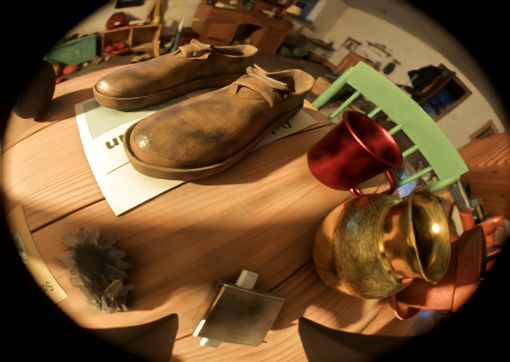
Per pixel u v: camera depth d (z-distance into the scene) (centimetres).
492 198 90.6
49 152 10.3
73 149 11.8
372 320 11.8
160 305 8.5
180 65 15.9
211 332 6.6
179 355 5.6
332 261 10.2
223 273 11.7
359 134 20.6
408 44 199.1
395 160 16.7
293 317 10.8
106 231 10.1
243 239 13.9
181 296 9.6
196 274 11.0
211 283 11.0
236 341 6.5
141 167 10.9
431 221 10.7
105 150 12.8
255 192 16.7
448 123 234.3
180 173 12.0
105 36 109.6
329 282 10.5
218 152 13.3
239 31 228.4
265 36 227.3
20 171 7.5
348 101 38.4
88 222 9.7
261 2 169.5
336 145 16.5
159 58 15.3
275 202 16.9
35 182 8.3
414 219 12.1
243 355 7.2
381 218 10.2
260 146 19.8
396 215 9.3
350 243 9.8
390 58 253.9
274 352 7.9
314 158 19.6
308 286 13.0
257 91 13.8
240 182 16.8
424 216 11.2
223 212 14.6
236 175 17.0
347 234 10.4
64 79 88.1
